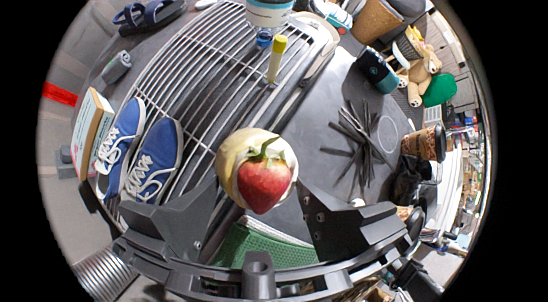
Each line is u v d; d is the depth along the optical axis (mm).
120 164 147
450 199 226
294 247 169
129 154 163
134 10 137
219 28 211
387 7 599
